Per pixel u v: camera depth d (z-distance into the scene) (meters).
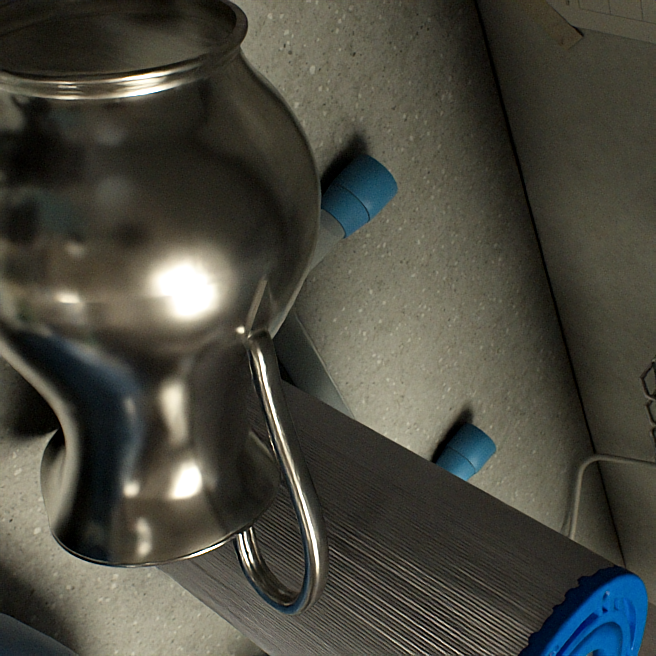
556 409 0.921
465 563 0.465
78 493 0.448
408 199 0.657
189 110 0.346
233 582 0.523
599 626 0.463
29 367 0.380
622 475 1.017
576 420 0.959
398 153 0.633
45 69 0.358
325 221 0.591
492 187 0.720
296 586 0.496
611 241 0.732
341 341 0.661
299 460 0.399
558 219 0.753
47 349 0.362
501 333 0.803
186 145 0.344
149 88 0.337
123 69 0.332
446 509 0.491
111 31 0.389
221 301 0.358
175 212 0.340
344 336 0.661
